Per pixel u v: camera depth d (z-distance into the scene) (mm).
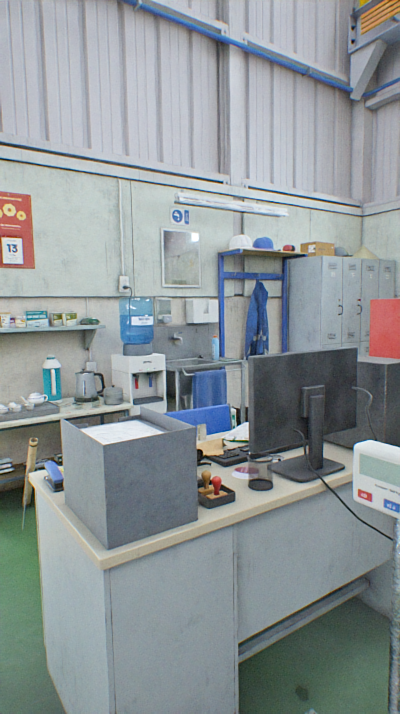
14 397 3269
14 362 3249
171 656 1188
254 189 4482
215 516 1229
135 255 3683
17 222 3150
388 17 4452
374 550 1716
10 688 1561
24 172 3155
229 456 1653
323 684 1554
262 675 1597
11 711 1471
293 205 4645
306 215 4752
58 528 1361
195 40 4053
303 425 1522
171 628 1181
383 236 5063
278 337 4708
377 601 1915
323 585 1558
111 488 1056
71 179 3342
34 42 3302
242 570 1335
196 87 4099
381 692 1518
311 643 1744
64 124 3469
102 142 3651
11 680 1595
